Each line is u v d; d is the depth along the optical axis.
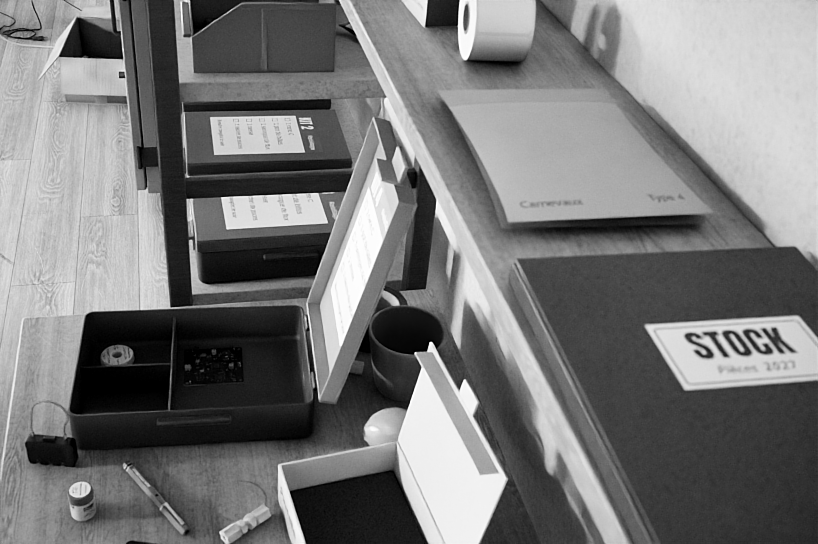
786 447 0.512
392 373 1.234
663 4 0.858
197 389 1.255
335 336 1.222
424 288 1.549
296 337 1.356
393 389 1.258
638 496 0.474
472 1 0.919
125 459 1.151
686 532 0.458
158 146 1.289
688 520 0.464
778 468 0.499
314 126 1.806
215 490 1.124
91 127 3.706
